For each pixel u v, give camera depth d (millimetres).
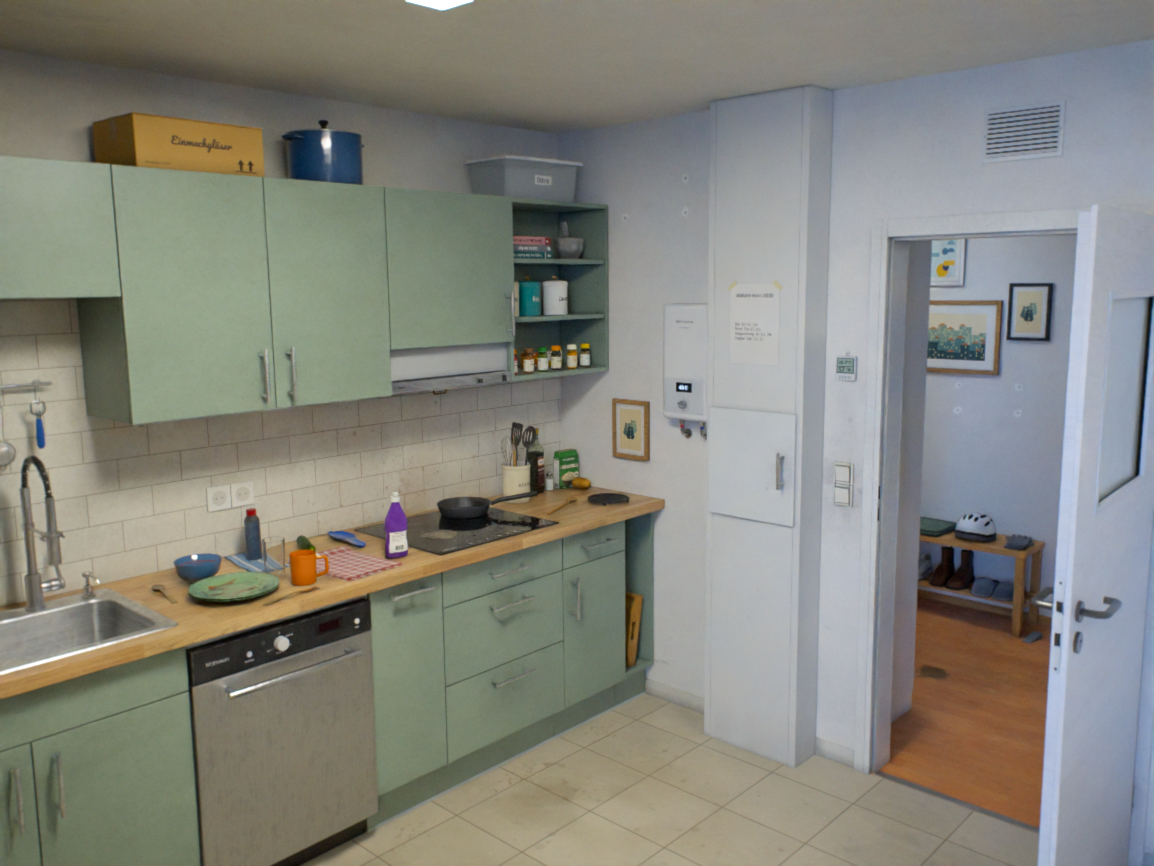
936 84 3186
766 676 3721
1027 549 5005
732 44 2748
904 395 3856
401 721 3265
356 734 3117
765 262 3513
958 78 3136
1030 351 5103
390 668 3210
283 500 3504
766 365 3560
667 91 3412
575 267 4336
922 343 3934
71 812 2500
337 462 3657
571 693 3894
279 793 2928
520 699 3680
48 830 2463
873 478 3480
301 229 3089
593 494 4193
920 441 4009
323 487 3622
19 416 2846
